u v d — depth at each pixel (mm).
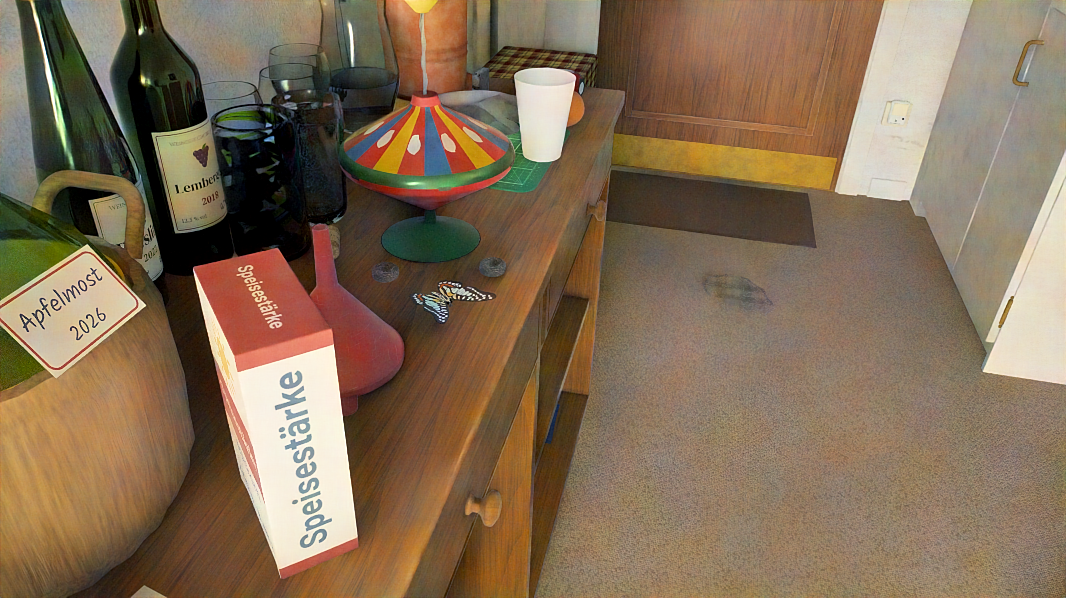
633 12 2606
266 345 388
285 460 428
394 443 575
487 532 1074
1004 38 2007
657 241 2405
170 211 726
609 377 1817
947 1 2387
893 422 1711
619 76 2726
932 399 1784
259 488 446
